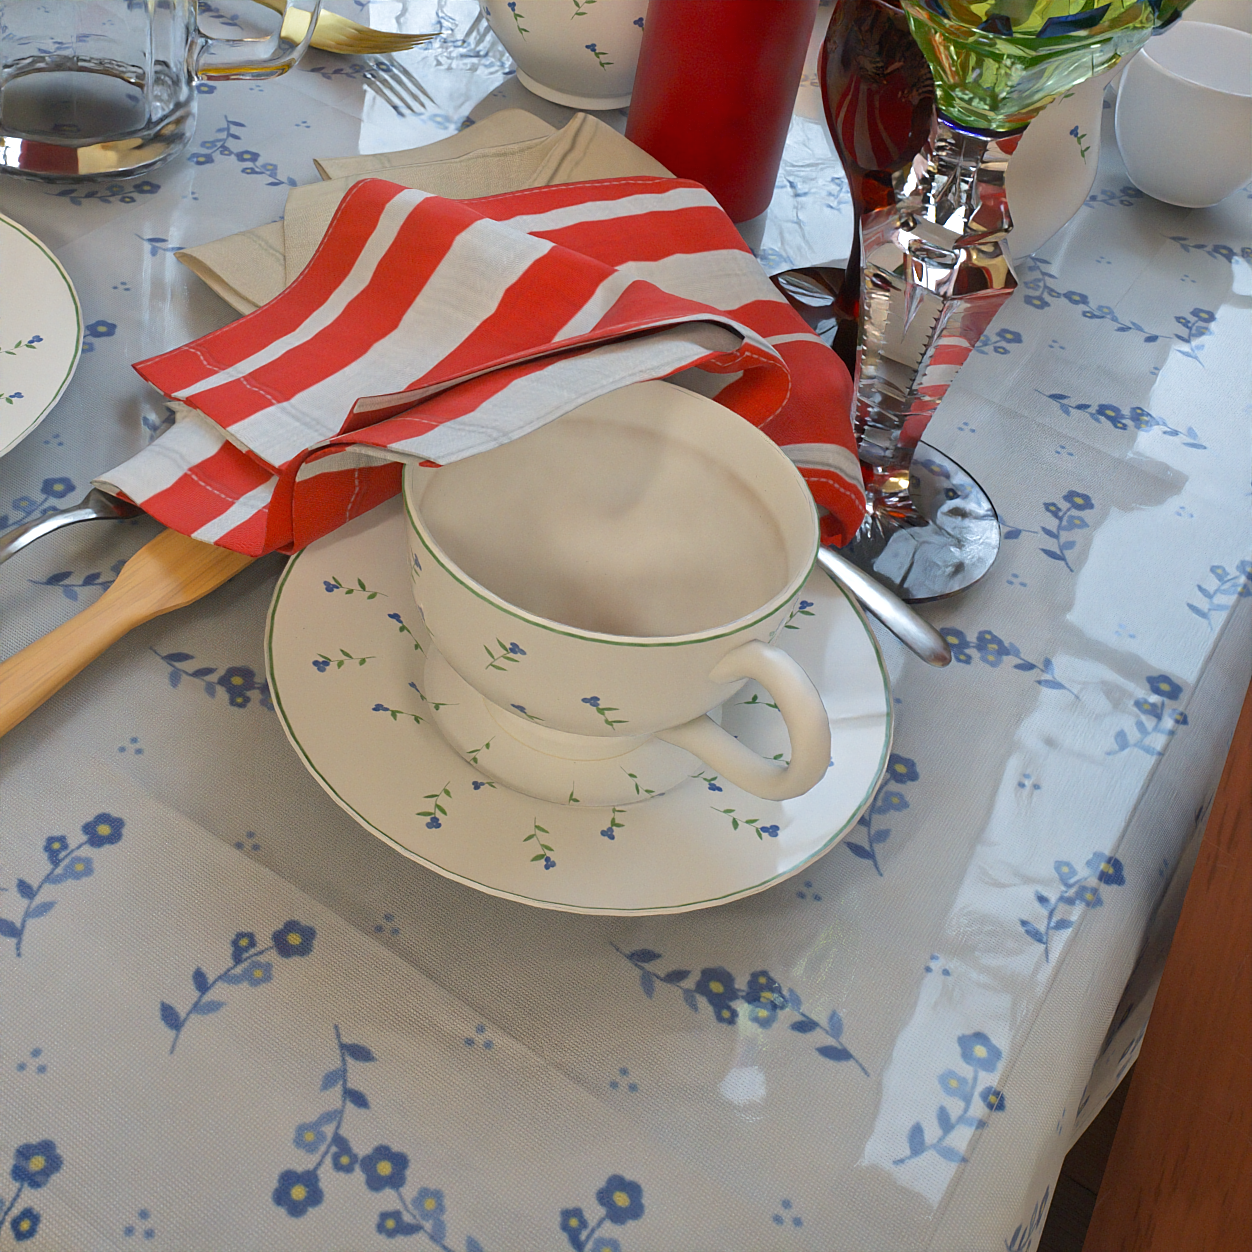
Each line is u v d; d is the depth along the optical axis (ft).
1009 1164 1.172
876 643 1.414
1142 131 2.172
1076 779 1.443
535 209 1.846
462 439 1.254
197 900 1.247
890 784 1.413
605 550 1.437
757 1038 1.214
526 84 2.271
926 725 1.470
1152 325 2.027
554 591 1.420
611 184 1.883
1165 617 1.619
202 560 1.470
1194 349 1.996
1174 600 1.640
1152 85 2.143
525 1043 1.189
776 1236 1.106
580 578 1.429
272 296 1.786
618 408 1.419
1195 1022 1.329
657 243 1.820
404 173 1.973
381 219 1.734
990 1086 1.209
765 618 1.202
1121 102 2.206
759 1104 1.175
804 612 1.446
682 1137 1.150
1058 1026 1.258
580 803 1.301
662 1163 1.134
